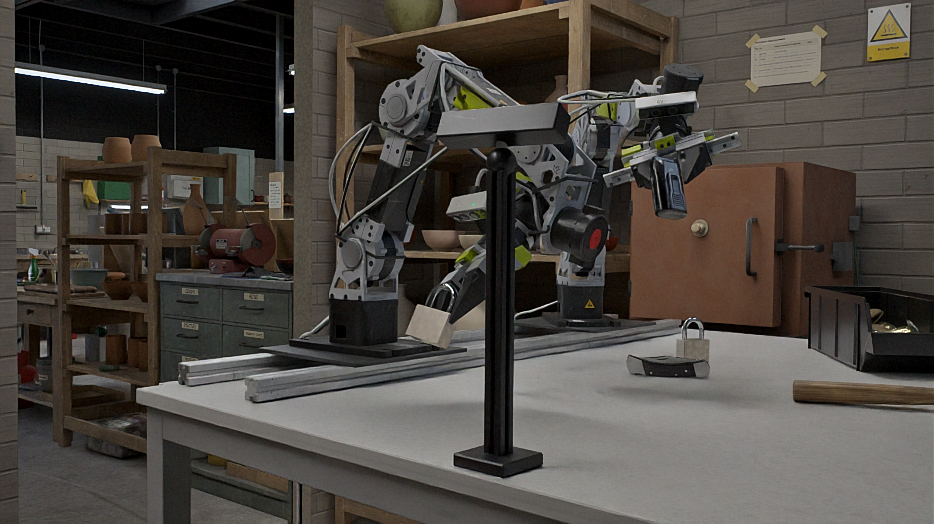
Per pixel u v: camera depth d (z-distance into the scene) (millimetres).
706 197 2146
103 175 4338
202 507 3347
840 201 2295
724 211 2117
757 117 2657
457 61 1229
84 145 8974
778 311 2077
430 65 1173
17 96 8437
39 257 8157
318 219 3030
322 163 3037
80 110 8930
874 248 2450
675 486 726
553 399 1109
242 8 7677
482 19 2596
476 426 948
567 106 2542
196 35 8723
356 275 1273
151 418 1153
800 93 2573
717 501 686
